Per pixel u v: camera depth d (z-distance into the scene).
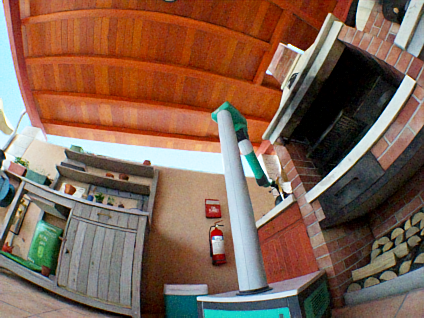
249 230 0.656
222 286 1.325
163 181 2.086
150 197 1.783
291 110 1.327
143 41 1.749
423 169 0.576
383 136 0.568
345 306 0.419
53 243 0.839
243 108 2.772
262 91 2.456
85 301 0.501
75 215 0.926
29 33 1.008
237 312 0.386
